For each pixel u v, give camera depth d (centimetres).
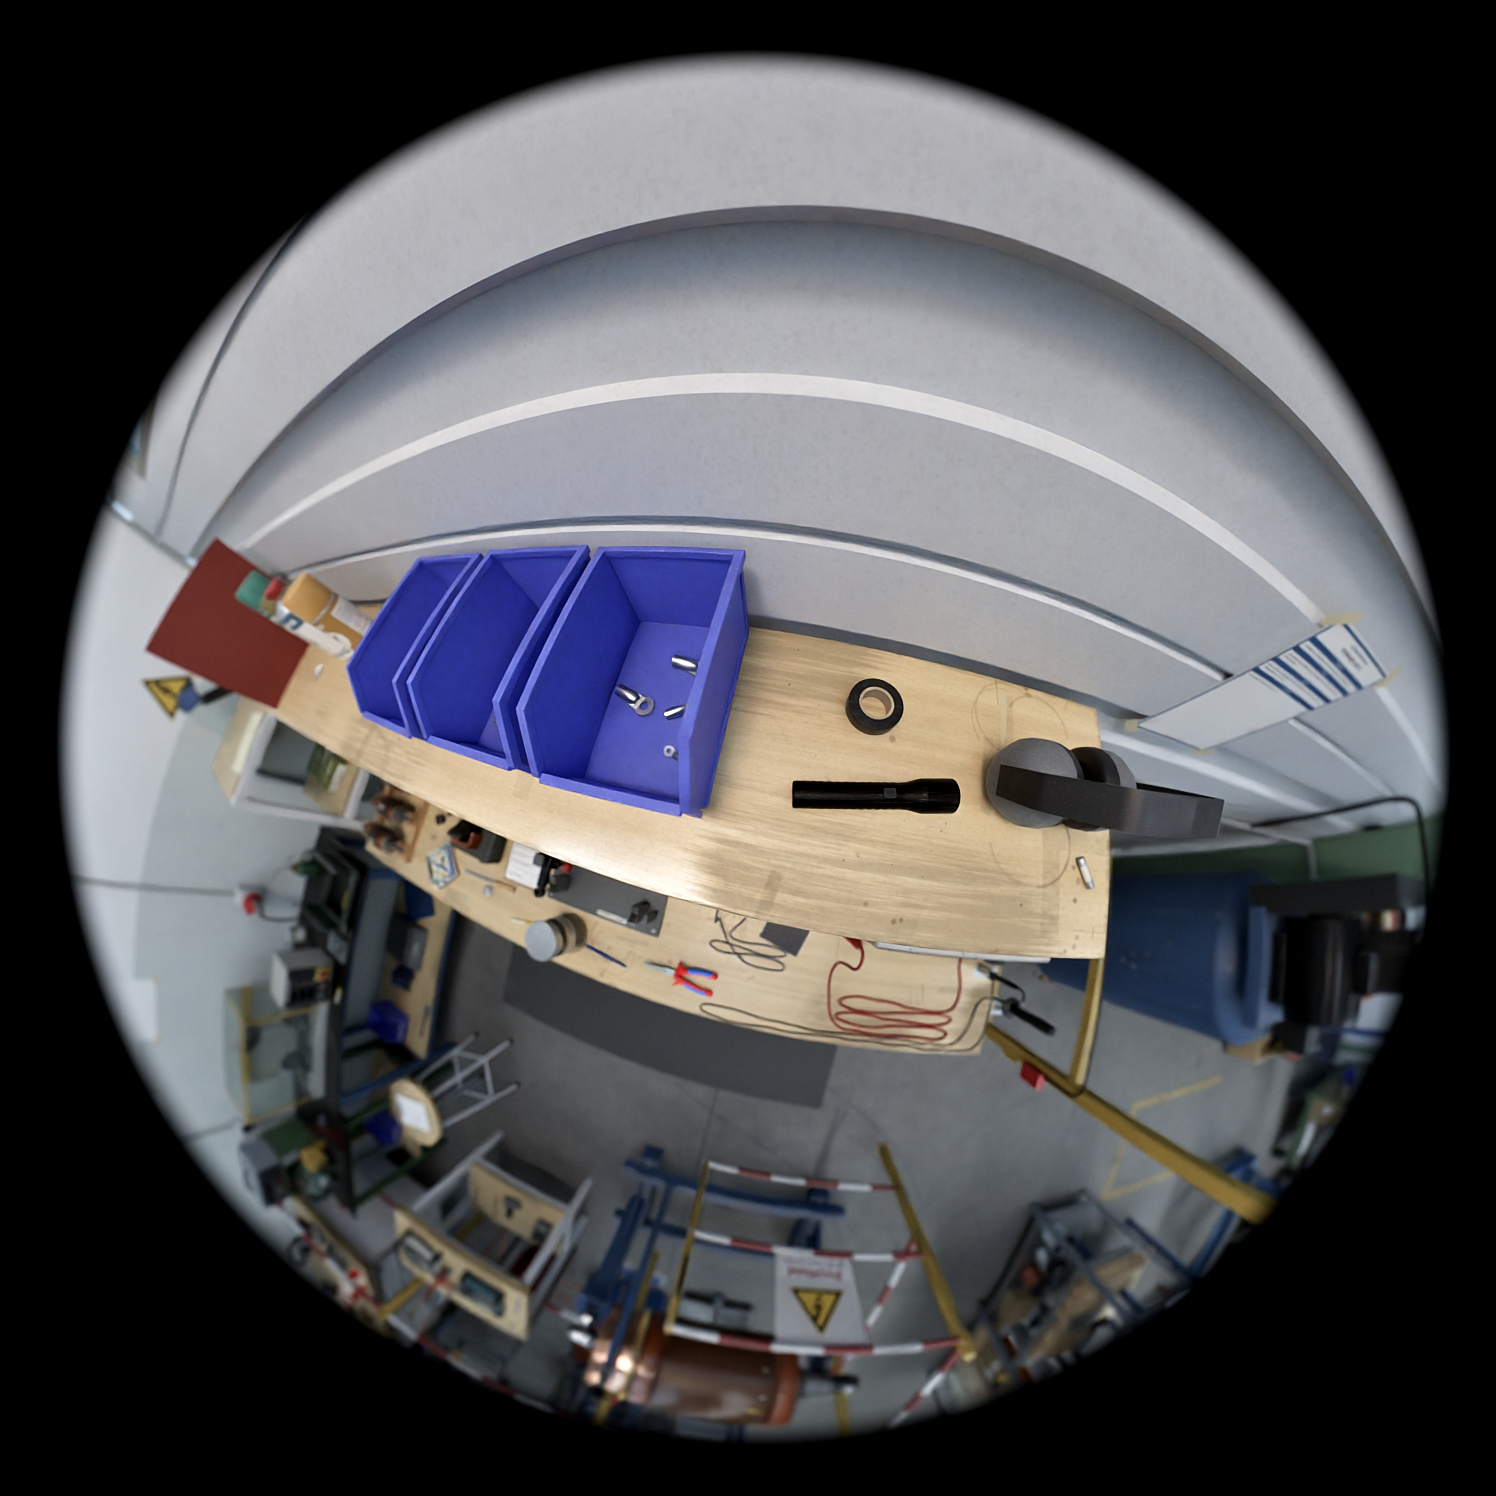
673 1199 102.5
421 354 12.0
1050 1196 82.0
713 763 32.4
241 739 50.2
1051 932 26.4
